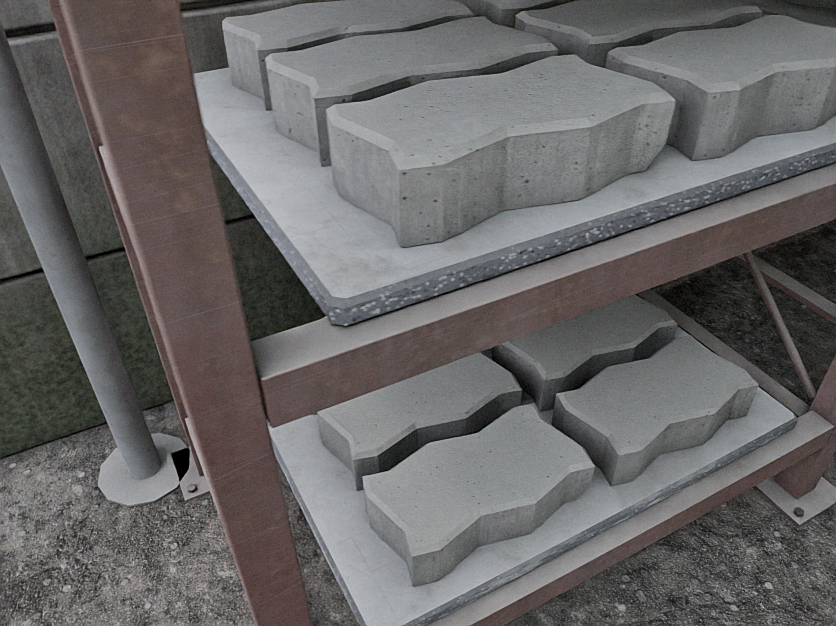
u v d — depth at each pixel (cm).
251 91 65.8
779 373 117.9
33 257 90.5
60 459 105.4
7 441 104.2
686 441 80.9
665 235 48.4
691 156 53.0
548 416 86.6
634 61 54.7
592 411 78.9
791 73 53.7
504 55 56.1
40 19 76.9
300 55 56.3
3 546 93.2
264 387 37.8
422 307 42.2
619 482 77.6
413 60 54.7
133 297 101.1
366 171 45.3
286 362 38.4
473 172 43.2
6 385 99.1
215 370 35.5
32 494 100.1
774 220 53.1
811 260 145.3
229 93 66.5
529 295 44.1
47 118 82.2
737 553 90.6
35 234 75.5
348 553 71.6
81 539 94.0
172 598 87.0
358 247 44.0
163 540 93.8
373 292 40.3
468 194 43.8
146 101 26.8
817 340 124.7
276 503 43.6
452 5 68.2
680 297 135.7
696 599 85.6
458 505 69.0
